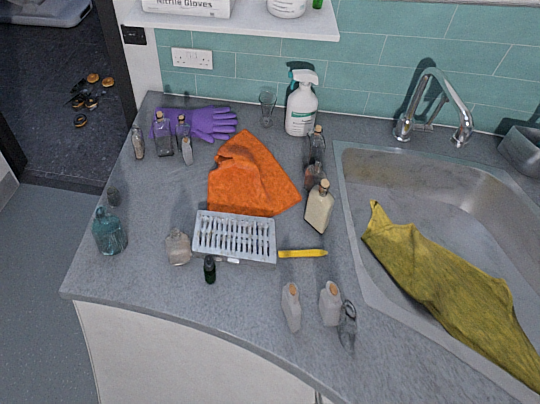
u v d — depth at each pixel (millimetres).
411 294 923
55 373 1425
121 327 915
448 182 1058
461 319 917
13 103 2509
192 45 1149
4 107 2480
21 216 1826
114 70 1285
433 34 956
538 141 1027
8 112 2437
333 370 717
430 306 928
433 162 1034
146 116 1215
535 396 748
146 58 1234
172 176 1018
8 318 1544
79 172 2013
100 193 1897
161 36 1154
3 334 1518
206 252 816
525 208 956
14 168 1980
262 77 1167
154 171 1035
